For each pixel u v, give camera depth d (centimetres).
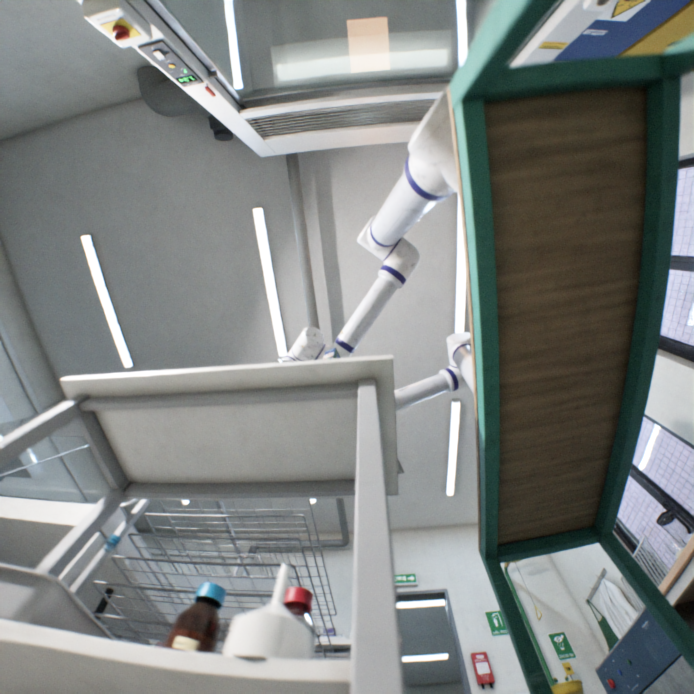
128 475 86.2
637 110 40.8
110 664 23.4
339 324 290.9
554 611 274.9
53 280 275.9
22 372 276.5
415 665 573.7
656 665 116.6
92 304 285.3
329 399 74.7
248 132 146.1
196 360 307.0
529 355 56.8
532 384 59.1
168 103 191.8
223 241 263.1
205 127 228.8
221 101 111.7
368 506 35.6
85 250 258.2
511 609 61.6
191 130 229.4
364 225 257.5
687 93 142.1
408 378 311.6
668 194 42.1
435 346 298.1
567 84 37.5
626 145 42.9
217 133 202.0
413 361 304.4
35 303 285.0
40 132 224.9
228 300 283.2
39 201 247.3
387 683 19.0
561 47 87.3
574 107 41.3
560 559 311.2
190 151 235.5
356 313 121.9
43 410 299.6
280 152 182.6
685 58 32.2
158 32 68.2
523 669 51.2
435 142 56.5
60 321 292.4
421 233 259.3
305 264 238.9
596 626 244.2
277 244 264.0
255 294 280.8
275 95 120.9
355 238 261.6
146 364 309.7
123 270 272.6
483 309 49.8
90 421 75.9
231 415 76.9
